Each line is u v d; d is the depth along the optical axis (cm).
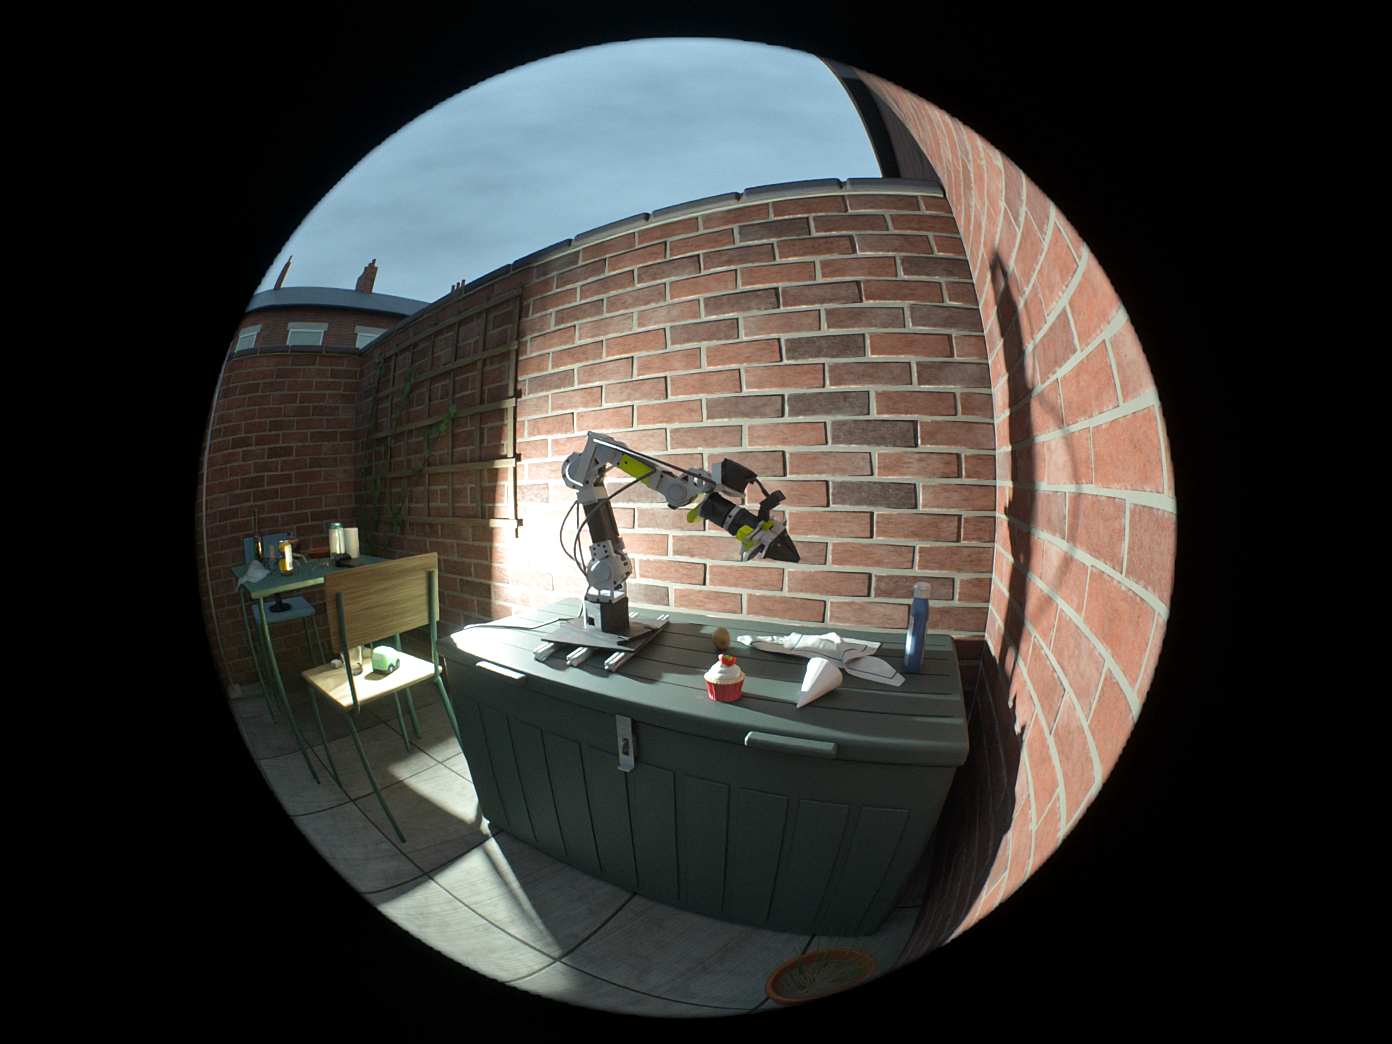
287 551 113.1
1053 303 37.7
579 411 148.4
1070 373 38.3
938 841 90.2
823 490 117.0
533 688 89.4
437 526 188.7
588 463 103.1
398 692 192.7
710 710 75.0
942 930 36.5
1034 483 62.9
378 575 100.1
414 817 104.7
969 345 95.5
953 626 104.5
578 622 112.7
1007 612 79.4
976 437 97.9
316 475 203.9
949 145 53.2
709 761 74.2
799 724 68.5
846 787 63.8
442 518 182.9
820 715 70.9
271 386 161.8
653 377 135.5
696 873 78.0
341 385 212.4
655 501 138.8
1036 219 29.8
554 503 156.3
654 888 83.8
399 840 90.3
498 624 120.7
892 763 59.4
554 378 151.8
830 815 64.8
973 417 97.9
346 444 222.0
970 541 101.1
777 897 70.7
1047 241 30.5
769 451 122.4
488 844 101.5
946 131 46.4
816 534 118.8
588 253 141.9
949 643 96.7
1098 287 20.0
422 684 205.1
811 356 114.6
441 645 103.5
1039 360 51.2
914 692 74.7
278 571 118.5
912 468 106.3
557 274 148.7
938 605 106.2
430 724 168.0
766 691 81.5
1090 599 34.5
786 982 41.7
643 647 106.1
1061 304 35.2
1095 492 34.8
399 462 201.5
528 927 70.1
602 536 104.6
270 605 155.5
